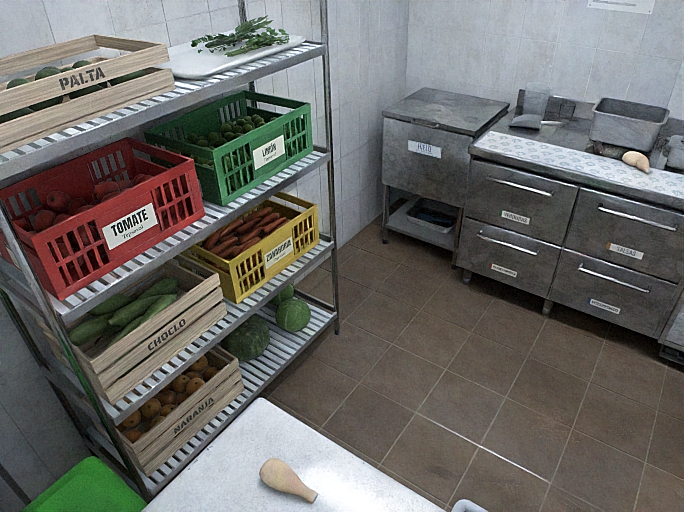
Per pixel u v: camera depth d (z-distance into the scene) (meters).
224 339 2.124
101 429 1.839
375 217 3.441
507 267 2.503
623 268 2.135
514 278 2.511
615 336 2.462
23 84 0.994
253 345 2.113
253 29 1.662
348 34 2.501
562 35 2.486
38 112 1.033
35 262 1.190
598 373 2.274
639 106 2.314
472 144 2.309
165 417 1.717
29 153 1.005
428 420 2.104
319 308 2.709
